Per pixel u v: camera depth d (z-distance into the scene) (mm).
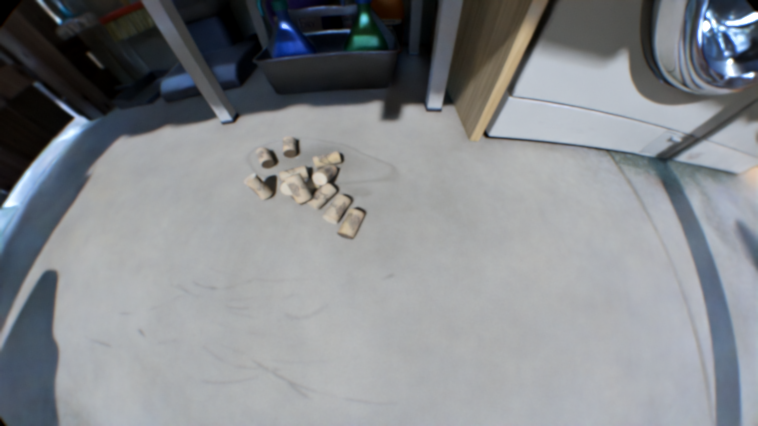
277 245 297
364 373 223
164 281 265
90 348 202
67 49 352
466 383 215
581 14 158
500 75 259
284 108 454
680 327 222
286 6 301
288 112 445
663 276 266
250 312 252
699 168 417
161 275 269
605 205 336
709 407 152
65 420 139
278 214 321
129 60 540
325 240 302
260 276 276
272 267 282
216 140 408
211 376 209
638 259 284
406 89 489
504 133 376
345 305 261
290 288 269
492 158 379
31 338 188
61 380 168
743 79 131
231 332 238
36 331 196
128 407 172
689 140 319
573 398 195
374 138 398
